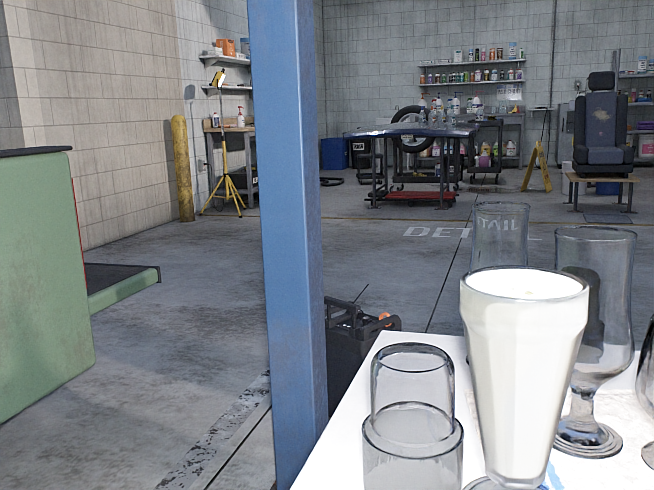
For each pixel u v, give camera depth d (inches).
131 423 82.12
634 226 196.83
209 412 84.36
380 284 142.32
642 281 137.66
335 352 77.29
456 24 386.28
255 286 144.22
